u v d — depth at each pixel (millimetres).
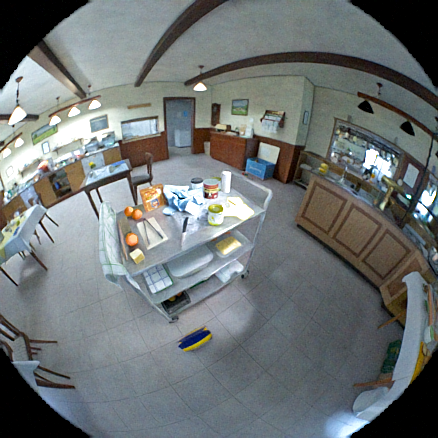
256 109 3008
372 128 1414
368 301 946
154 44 859
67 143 2084
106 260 369
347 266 1414
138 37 574
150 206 749
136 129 6241
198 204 755
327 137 2424
